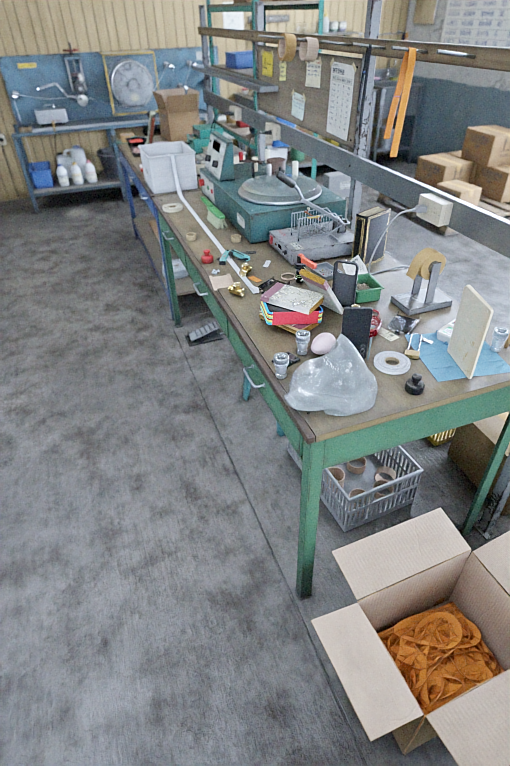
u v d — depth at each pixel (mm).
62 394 2537
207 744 1314
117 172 5008
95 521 1899
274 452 2170
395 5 5458
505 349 1376
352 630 1246
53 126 4437
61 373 2686
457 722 1078
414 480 1837
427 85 5528
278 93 2577
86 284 3561
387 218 1776
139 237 3904
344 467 2082
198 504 1952
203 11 3472
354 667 1171
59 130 4522
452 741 1048
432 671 1340
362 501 1755
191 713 1372
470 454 1977
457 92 5143
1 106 4738
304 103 2332
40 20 4474
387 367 1305
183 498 1978
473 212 1462
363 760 1282
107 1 4559
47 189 4807
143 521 1893
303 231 1974
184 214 2352
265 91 2552
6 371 2714
